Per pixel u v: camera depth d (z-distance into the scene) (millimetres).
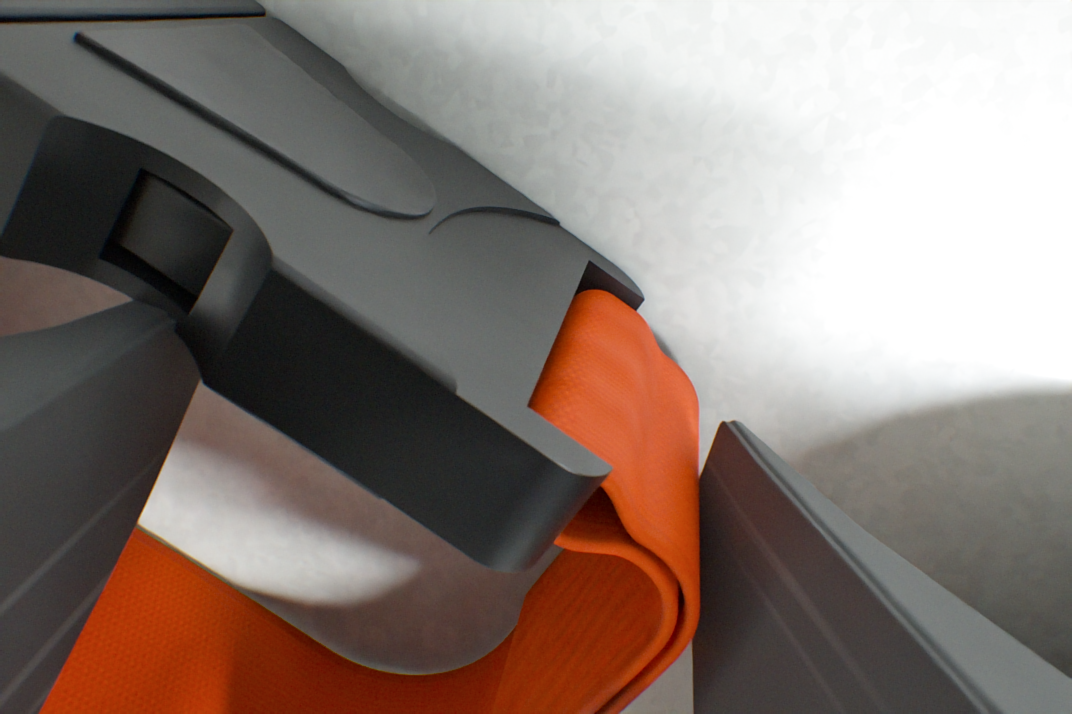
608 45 130
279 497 169
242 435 165
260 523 171
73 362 72
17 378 67
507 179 139
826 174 131
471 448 83
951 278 133
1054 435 139
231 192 84
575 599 135
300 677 170
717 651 102
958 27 122
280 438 164
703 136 132
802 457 148
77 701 145
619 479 91
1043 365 136
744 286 139
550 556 163
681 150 133
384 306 84
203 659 162
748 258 137
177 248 88
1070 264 130
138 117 85
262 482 168
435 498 85
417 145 127
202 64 102
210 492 171
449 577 169
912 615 76
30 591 74
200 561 177
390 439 84
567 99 133
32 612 76
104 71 89
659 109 132
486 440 82
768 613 94
